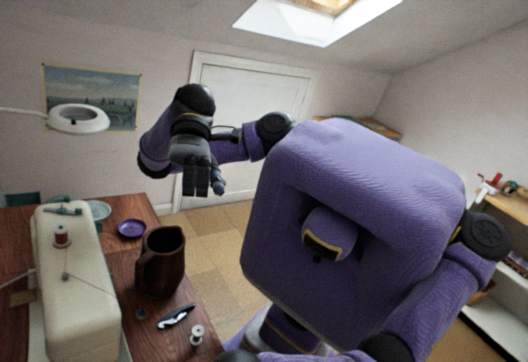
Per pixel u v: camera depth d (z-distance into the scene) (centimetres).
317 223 63.6
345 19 189.4
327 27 198.1
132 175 197.0
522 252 215.1
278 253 76.5
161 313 84.4
